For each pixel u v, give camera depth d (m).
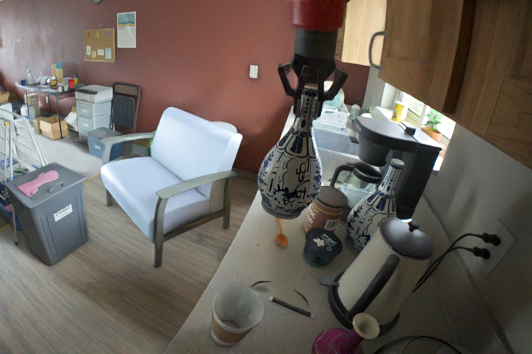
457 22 0.178
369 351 0.279
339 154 1.109
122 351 0.987
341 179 1.119
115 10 3.003
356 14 1.250
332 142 1.412
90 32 3.347
